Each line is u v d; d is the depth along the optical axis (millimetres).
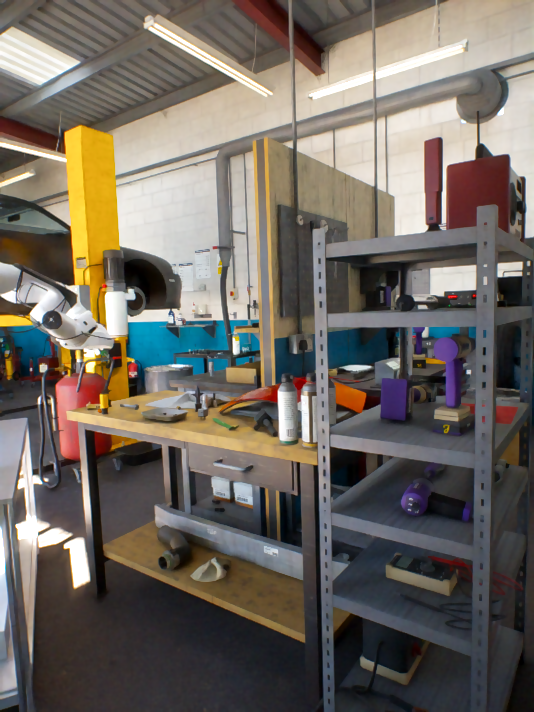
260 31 5611
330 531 1320
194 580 1901
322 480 1318
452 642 1154
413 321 1130
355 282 2834
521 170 4661
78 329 1752
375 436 1248
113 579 2291
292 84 2185
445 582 1307
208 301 7183
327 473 1306
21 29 5589
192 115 6994
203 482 3563
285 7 5241
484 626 1103
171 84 6852
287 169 2213
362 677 1500
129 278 5746
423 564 1392
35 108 7550
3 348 10938
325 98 5767
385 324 1170
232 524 2487
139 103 7365
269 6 4880
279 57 5931
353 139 5618
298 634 1577
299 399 1686
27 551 2282
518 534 1645
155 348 7970
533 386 4799
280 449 1439
